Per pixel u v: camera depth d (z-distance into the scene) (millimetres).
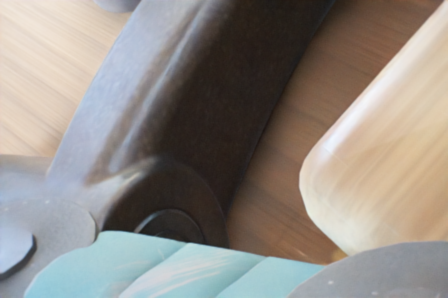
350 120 86
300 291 60
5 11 223
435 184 79
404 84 84
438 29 85
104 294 65
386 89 85
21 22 218
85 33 205
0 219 79
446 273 58
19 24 218
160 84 144
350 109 88
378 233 80
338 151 85
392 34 165
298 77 171
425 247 60
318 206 85
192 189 145
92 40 203
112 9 199
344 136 85
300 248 155
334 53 169
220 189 155
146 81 144
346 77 165
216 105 151
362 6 171
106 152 139
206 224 149
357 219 82
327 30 172
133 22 154
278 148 166
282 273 63
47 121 199
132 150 140
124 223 133
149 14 153
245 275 64
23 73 209
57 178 141
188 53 146
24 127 201
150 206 138
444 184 79
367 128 84
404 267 59
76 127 146
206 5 149
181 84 145
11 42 216
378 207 81
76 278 68
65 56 205
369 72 163
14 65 212
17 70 211
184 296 63
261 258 68
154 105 143
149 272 66
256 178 165
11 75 211
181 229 144
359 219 82
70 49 205
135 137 140
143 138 141
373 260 61
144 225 137
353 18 170
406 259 60
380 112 84
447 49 84
